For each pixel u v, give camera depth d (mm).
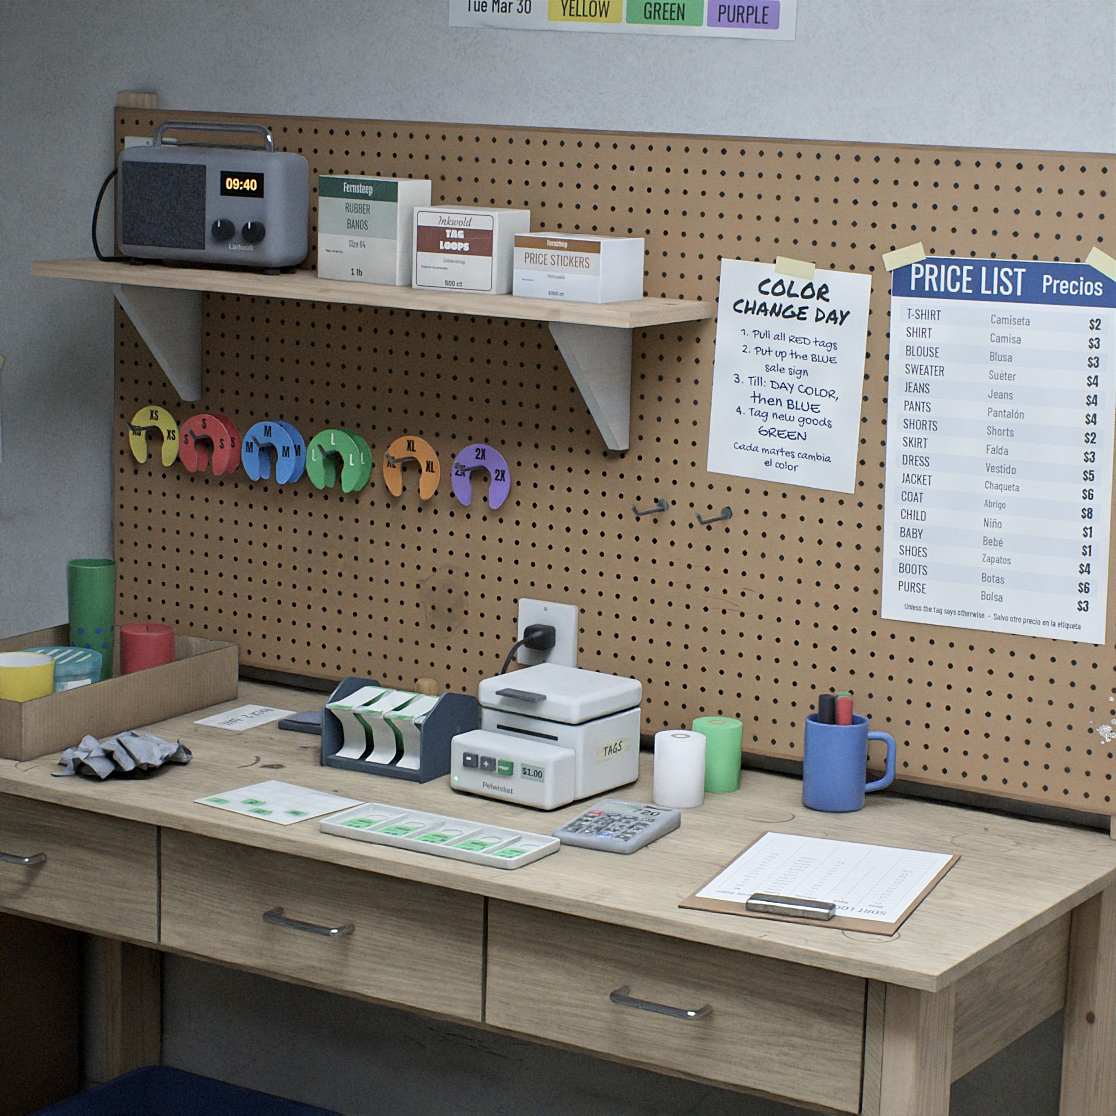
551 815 3316
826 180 3355
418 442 3696
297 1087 4046
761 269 3414
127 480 3995
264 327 3829
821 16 3388
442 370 3684
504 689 3382
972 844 3245
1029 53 3255
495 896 3049
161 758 3432
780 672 3477
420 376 3704
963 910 2992
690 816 3329
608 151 3508
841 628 3424
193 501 3936
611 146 3505
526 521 3646
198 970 4116
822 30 3390
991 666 3325
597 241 3375
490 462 3640
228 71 3870
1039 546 3271
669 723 3572
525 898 3028
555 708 3350
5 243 4128
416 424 3717
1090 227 3189
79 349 4079
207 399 3899
